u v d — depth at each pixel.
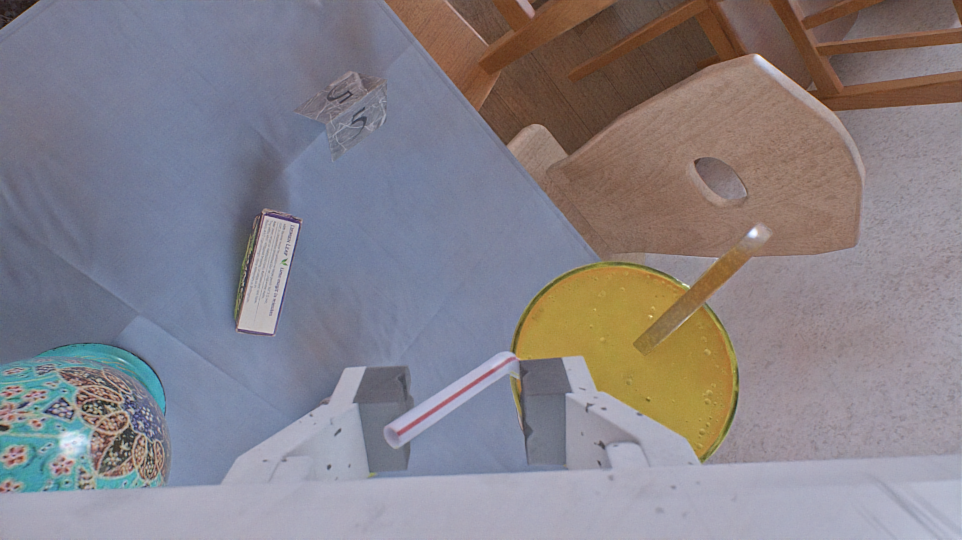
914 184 1.006
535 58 1.396
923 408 0.737
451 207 0.493
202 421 0.409
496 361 0.111
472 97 0.820
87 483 0.235
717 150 0.667
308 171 0.433
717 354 0.132
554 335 0.137
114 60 0.370
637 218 0.854
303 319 0.439
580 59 1.462
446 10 0.792
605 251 0.959
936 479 0.064
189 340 0.402
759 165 0.651
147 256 0.386
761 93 0.577
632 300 0.138
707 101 0.620
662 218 0.822
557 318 0.138
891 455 0.725
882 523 0.058
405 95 0.467
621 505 0.063
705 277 0.115
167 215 0.390
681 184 0.745
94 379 0.271
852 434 0.777
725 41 1.116
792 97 0.563
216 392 0.412
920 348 0.795
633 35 1.235
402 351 0.480
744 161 0.658
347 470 0.103
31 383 0.249
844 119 1.273
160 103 0.384
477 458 0.522
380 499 0.067
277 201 0.424
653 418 0.128
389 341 0.474
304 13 0.425
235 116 0.407
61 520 0.067
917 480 0.064
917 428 0.726
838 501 0.061
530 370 0.111
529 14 0.710
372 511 0.065
